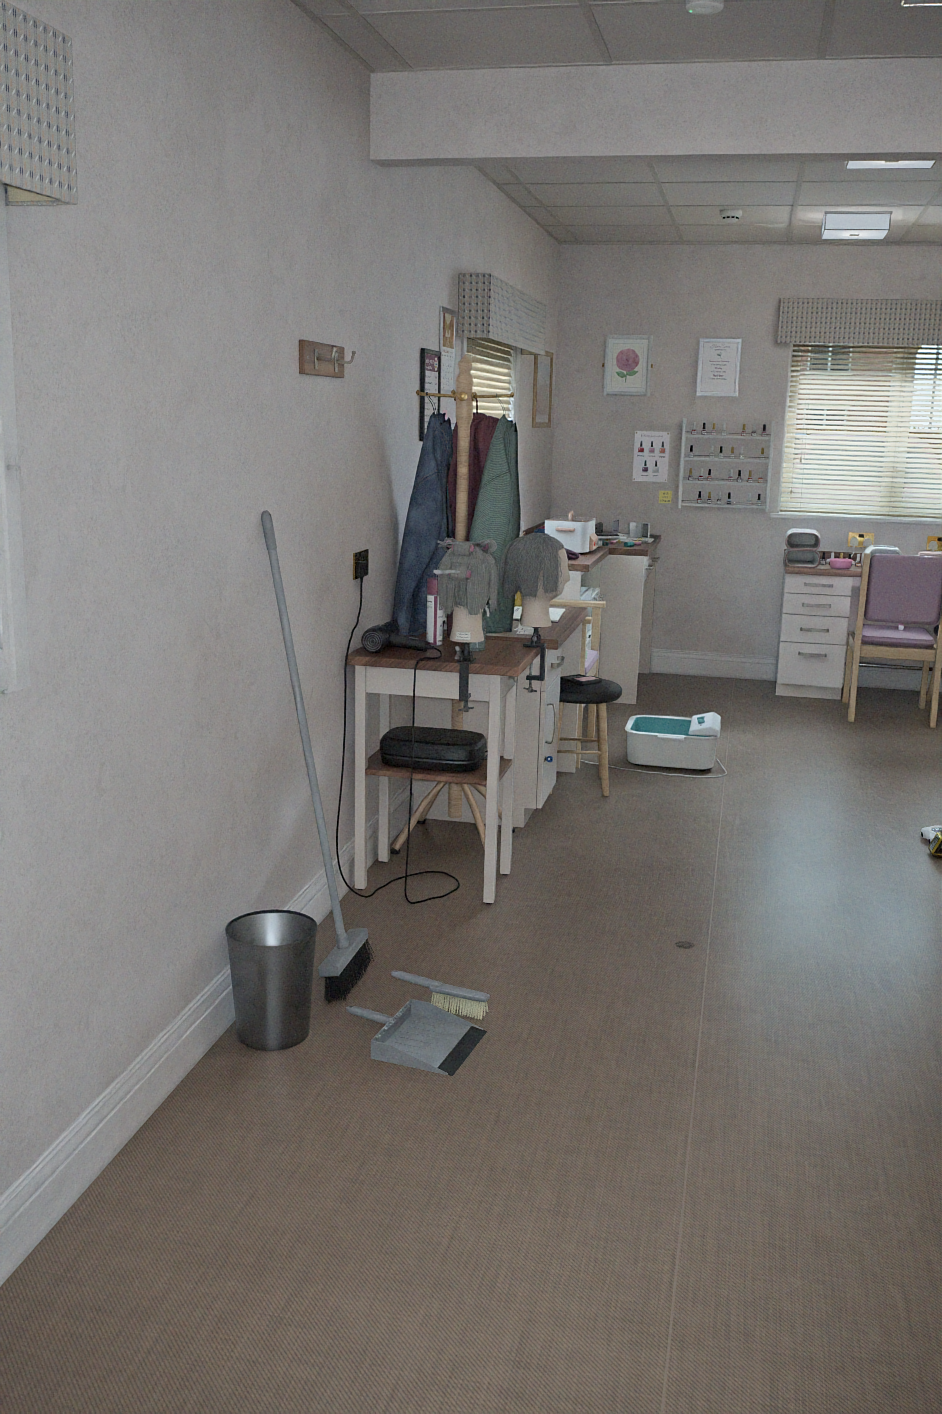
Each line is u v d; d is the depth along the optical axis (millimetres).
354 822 4159
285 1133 2698
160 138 2495
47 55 1856
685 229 6647
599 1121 2778
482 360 5625
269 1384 1992
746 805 5118
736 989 3447
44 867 2279
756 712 6778
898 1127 2780
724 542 7529
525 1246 2348
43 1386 1971
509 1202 2480
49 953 2317
